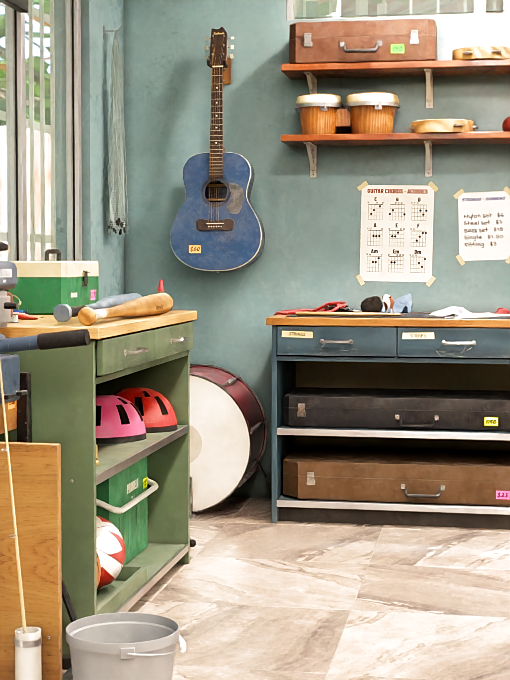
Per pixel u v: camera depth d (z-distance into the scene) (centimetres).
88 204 519.8
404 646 348.3
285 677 322.2
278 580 419.9
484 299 544.3
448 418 503.8
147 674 270.8
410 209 547.3
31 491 286.0
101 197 534.5
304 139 527.2
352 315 506.0
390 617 376.6
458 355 493.0
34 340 300.1
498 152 539.9
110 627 290.0
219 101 541.8
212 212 542.4
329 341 497.3
